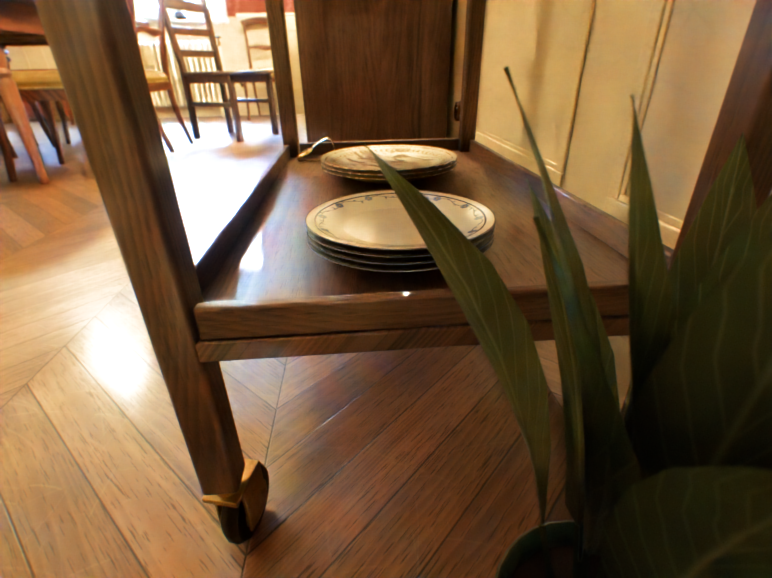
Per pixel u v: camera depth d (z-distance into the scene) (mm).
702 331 129
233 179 1955
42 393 663
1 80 1717
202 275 375
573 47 713
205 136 3276
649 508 153
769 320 112
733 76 277
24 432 591
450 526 460
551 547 330
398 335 319
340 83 1489
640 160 160
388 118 1557
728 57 425
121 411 625
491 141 1135
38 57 4378
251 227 534
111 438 579
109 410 627
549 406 619
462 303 182
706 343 130
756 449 137
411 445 559
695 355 135
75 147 2895
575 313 152
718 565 136
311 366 712
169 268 277
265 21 4340
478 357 726
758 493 100
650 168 545
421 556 432
